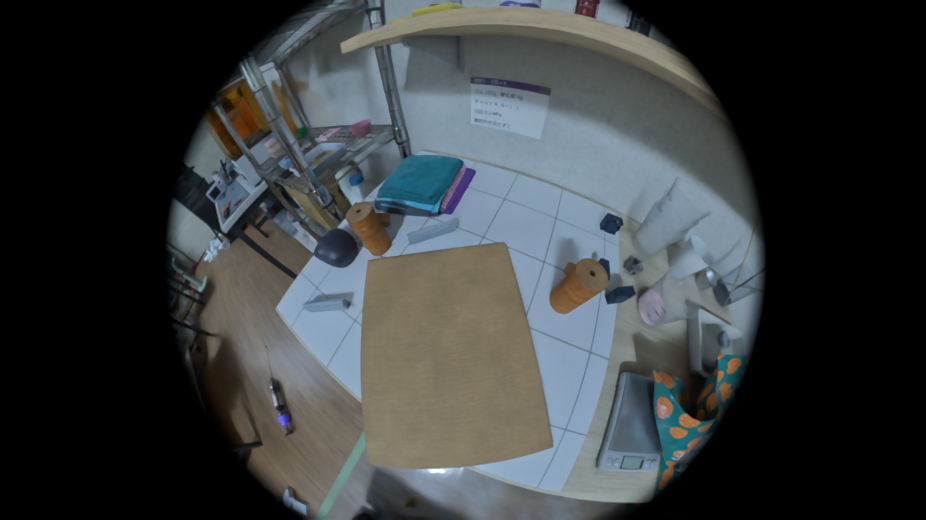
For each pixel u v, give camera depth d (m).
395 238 0.299
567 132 0.275
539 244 0.287
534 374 0.192
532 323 0.227
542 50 0.180
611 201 0.330
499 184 0.363
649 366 0.181
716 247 0.220
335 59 0.282
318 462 0.534
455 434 0.161
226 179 0.676
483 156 0.406
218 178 0.572
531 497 0.487
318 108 0.450
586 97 0.210
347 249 0.261
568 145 0.294
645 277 0.252
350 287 0.256
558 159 0.327
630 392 0.155
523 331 0.218
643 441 0.118
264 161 0.475
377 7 0.155
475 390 0.186
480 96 0.290
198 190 0.758
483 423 0.166
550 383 0.188
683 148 0.167
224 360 0.722
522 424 0.163
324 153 0.349
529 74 0.222
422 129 0.408
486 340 0.215
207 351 0.718
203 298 0.973
